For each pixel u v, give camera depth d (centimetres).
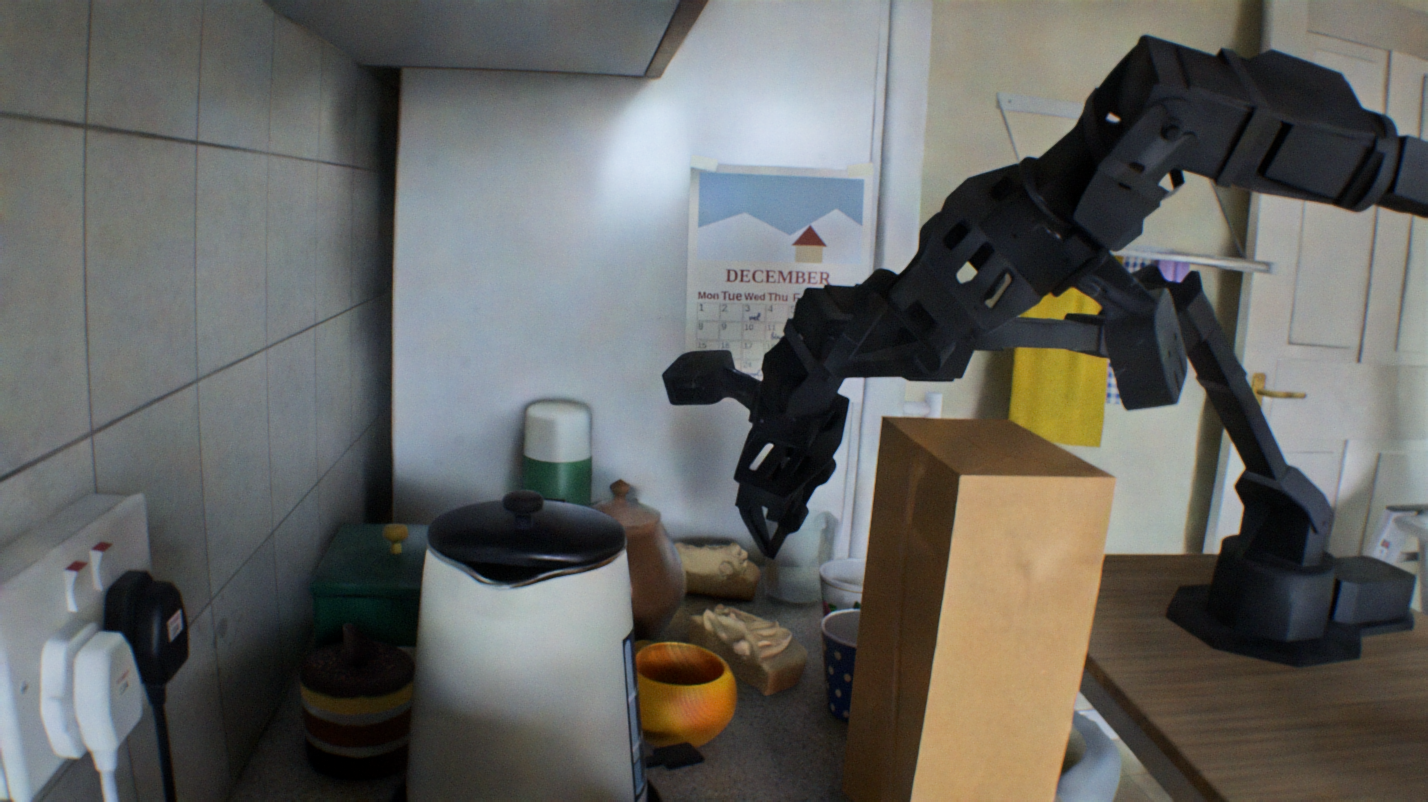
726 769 72.4
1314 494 87.2
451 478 112.8
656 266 111.3
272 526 76.3
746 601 106.1
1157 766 73.4
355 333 105.8
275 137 72.6
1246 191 229.6
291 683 79.8
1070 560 52.5
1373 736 70.8
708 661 78.2
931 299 41.9
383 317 121.6
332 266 94.0
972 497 51.2
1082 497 51.9
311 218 85.1
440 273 108.5
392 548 80.6
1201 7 219.7
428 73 104.4
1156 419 237.4
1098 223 41.8
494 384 111.5
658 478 115.7
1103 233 42.1
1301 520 89.2
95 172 43.4
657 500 116.2
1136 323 43.0
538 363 111.6
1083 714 233.1
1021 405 213.5
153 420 52.3
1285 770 66.4
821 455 74.9
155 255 51.6
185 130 54.5
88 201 43.0
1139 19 218.4
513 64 98.2
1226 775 66.1
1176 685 81.4
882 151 112.8
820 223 112.5
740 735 77.6
